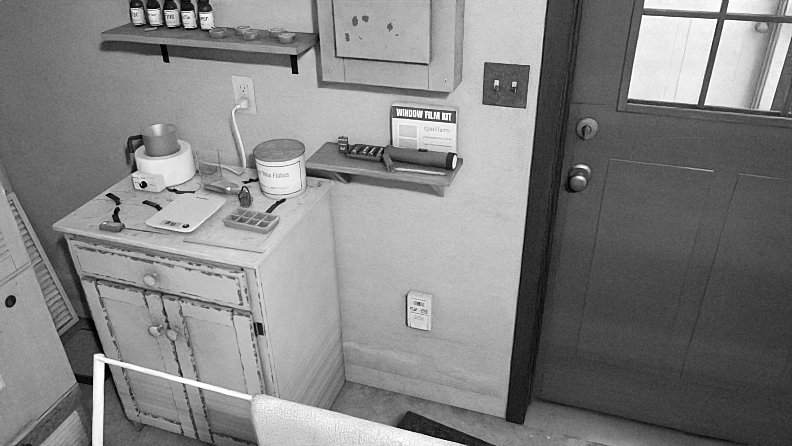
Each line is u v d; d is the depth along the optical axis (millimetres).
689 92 3496
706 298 1865
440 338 2138
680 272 1851
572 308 2040
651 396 2111
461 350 2134
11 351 1724
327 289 2070
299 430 775
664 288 1894
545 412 2231
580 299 2013
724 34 3298
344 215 2012
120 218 1760
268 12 1748
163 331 1804
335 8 1554
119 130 2145
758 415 2011
